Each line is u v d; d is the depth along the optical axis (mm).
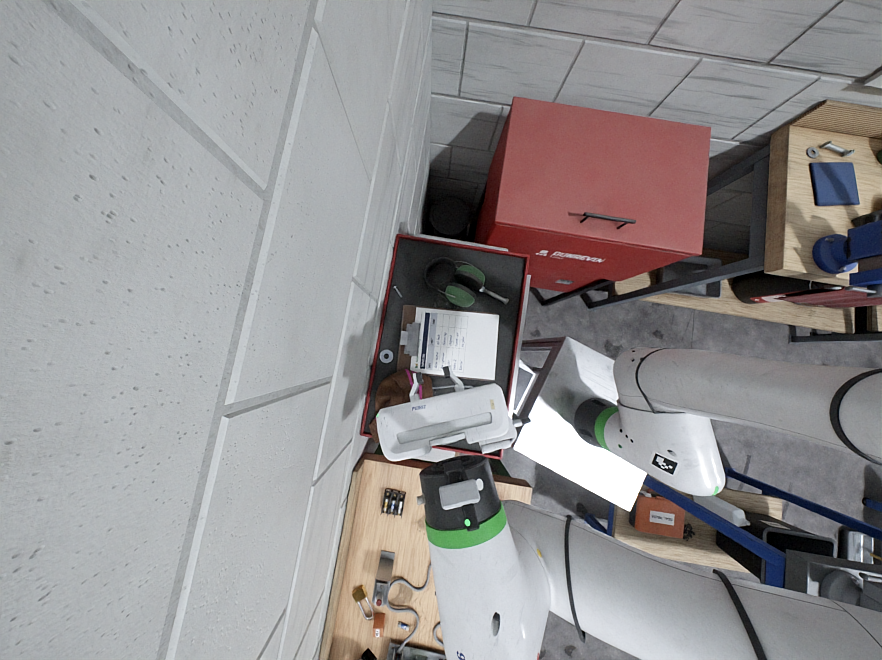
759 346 1606
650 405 407
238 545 212
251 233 169
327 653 596
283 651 354
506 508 313
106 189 95
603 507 1517
